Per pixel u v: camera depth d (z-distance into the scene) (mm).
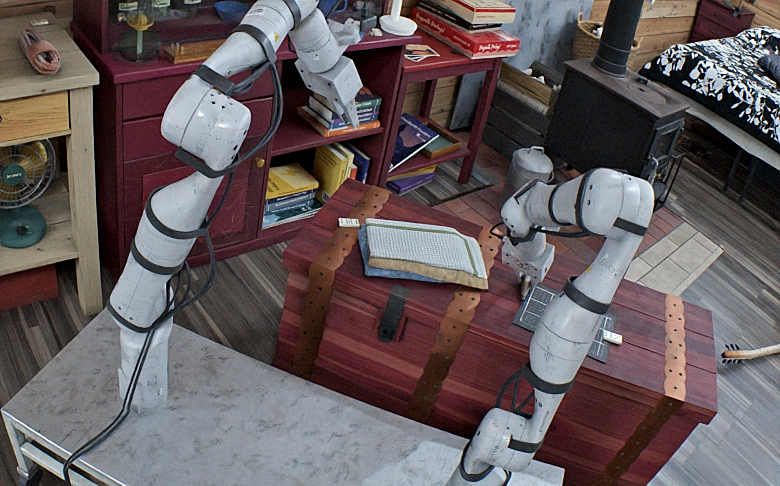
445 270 1393
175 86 1748
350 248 1486
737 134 2789
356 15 1228
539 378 845
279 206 2300
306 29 1101
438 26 2484
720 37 4129
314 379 1613
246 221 2139
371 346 1470
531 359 864
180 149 881
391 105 2223
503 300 1359
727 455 1457
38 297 1930
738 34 3809
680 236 2521
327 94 1238
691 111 3048
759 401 1637
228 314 1988
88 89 1556
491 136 3066
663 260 2357
